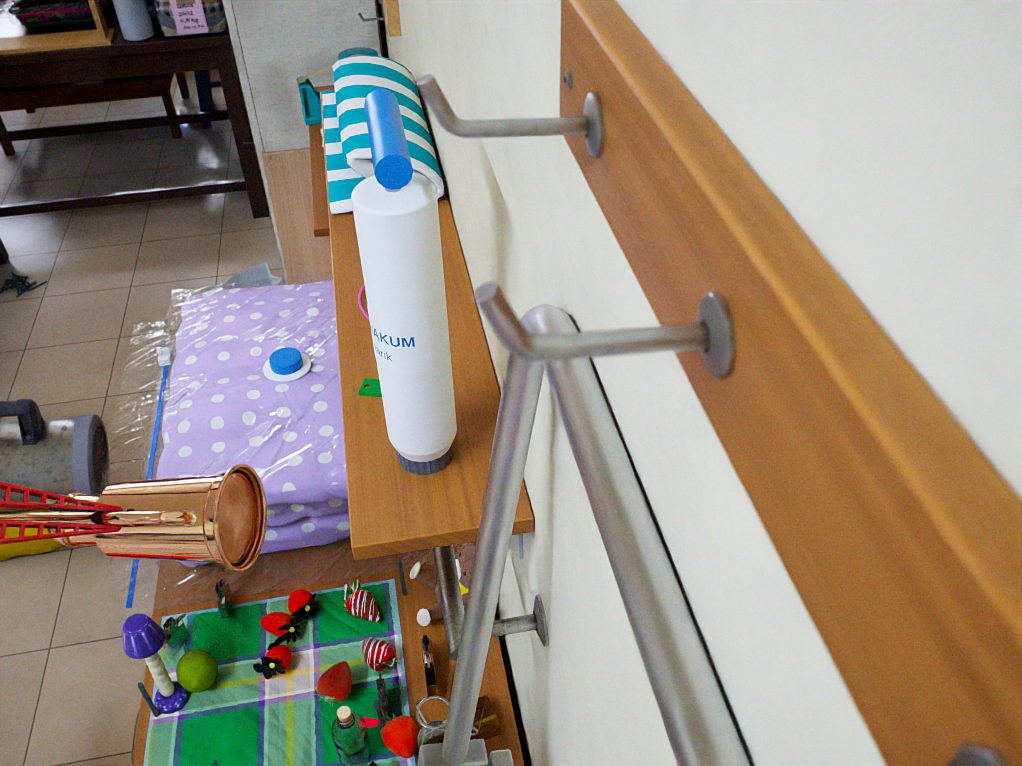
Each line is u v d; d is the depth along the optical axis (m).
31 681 2.063
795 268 0.194
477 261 0.908
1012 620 0.129
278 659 1.137
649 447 0.365
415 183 0.631
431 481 0.774
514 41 0.537
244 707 1.131
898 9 0.161
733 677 0.301
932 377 0.166
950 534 0.140
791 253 0.198
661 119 0.250
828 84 0.188
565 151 0.442
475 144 0.792
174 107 4.050
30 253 3.421
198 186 3.453
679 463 0.328
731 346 0.215
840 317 0.180
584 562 0.547
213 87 4.090
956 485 0.146
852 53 0.177
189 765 1.077
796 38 0.199
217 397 1.338
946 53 0.149
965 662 0.140
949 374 0.161
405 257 0.628
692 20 0.257
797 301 0.185
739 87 0.232
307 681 1.156
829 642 0.187
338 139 1.245
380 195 0.618
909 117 0.162
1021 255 0.139
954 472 0.149
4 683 2.061
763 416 0.205
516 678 1.132
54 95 3.900
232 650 1.193
